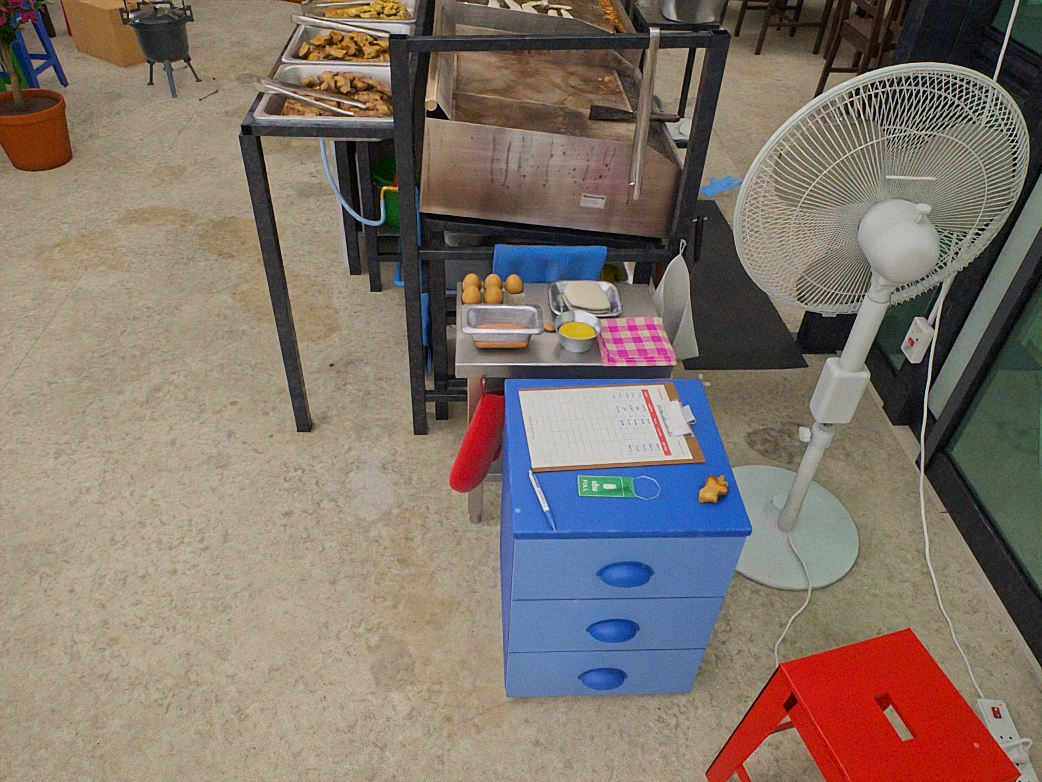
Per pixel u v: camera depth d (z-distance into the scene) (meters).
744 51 5.148
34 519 1.997
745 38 5.367
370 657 1.743
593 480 1.384
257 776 1.540
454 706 1.665
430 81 1.787
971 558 2.024
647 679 1.629
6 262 2.891
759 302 2.884
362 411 2.354
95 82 4.274
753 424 2.381
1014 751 1.576
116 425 2.267
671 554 1.352
